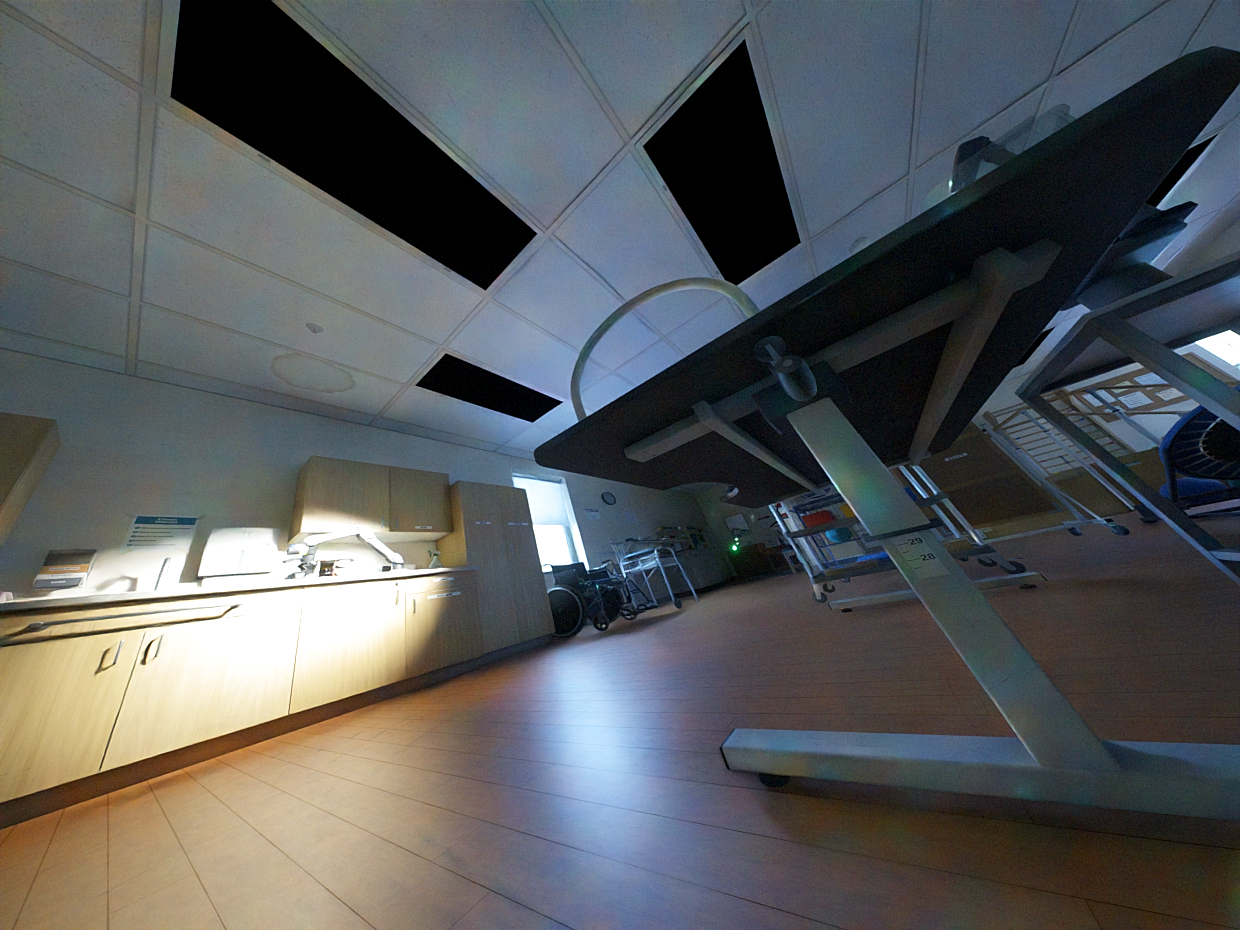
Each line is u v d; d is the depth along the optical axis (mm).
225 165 1335
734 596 3344
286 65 1141
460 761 748
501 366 2724
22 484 1501
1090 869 260
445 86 1262
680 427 620
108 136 1205
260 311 1902
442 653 2063
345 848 513
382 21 1102
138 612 1319
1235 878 234
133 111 1165
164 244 1528
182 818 782
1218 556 676
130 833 762
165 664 1337
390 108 1283
